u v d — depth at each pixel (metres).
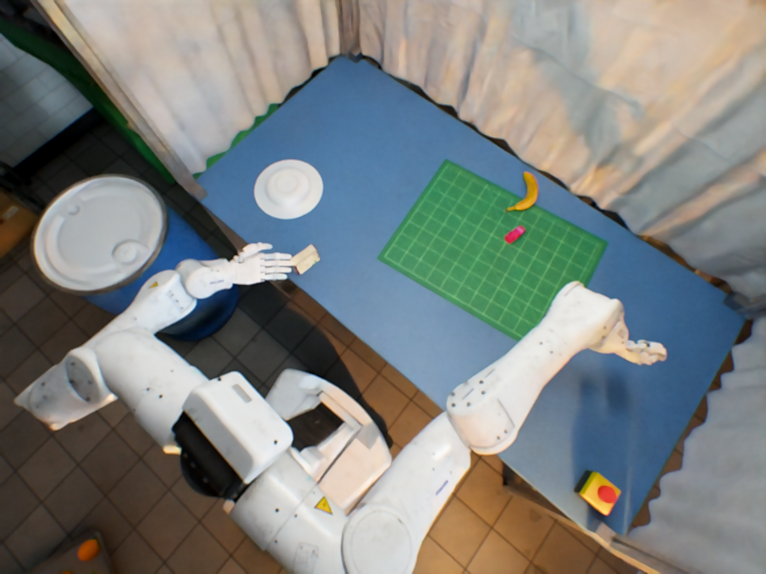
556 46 1.017
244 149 1.383
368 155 1.371
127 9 0.889
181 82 1.093
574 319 0.698
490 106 1.291
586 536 1.691
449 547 1.681
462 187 1.324
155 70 1.033
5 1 1.207
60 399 0.595
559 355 0.674
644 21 0.843
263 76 1.334
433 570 1.655
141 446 1.819
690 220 1.136
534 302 1.192
